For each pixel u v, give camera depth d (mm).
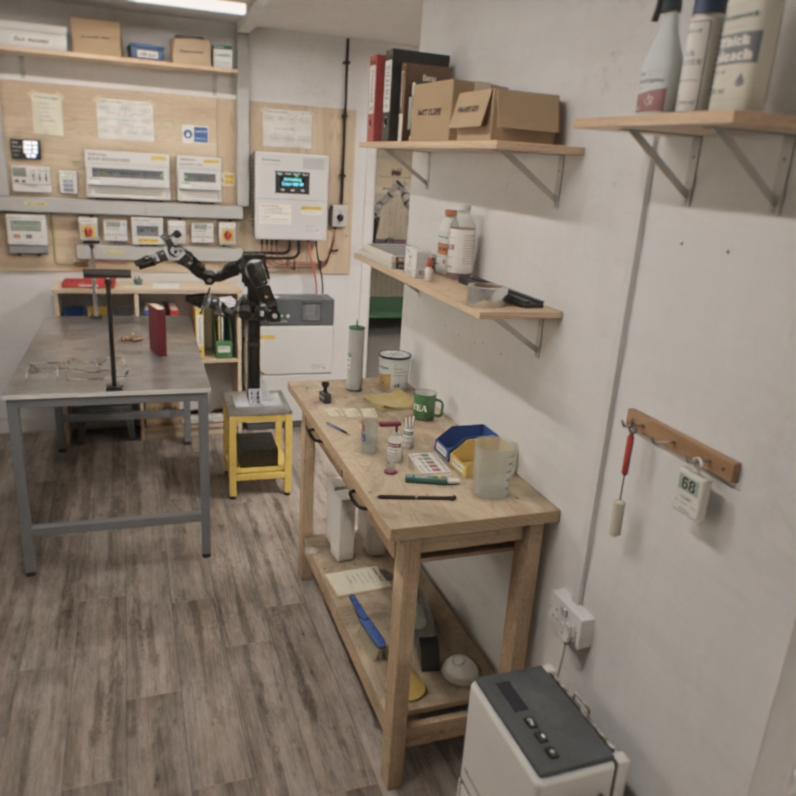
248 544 3350
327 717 2344
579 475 1846
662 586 1570
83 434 4329
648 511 1602
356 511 3731
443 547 1905
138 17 3981
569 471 1888
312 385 2850
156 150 4202
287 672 2537
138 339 3588
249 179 4421
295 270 4690
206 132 4259
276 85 4321
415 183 2793
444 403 2634
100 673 2474
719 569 1412
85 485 3822
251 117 4315
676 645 1538
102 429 4586
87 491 3758
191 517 3133
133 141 4148
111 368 2856
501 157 2147
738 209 1325
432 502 1928
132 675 2474
